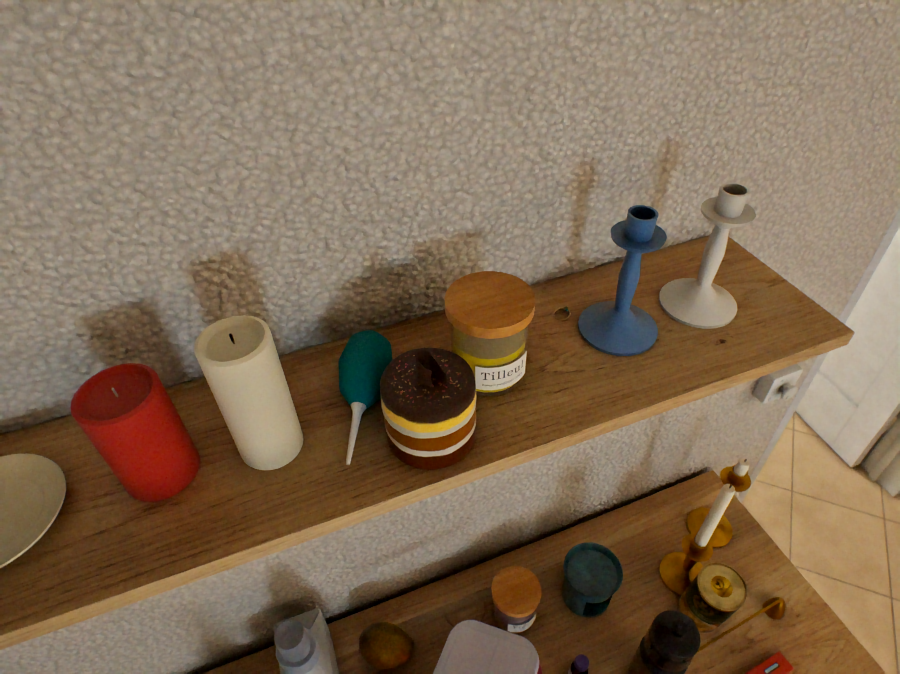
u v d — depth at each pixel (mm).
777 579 1126
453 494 987
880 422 2093
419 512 983
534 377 625
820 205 856
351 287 637
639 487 1250
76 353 565
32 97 422
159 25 424
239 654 1067
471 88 544
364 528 952
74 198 476
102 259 517
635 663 947
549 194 657
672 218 756
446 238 643
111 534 507
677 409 1091
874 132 797
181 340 600
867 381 2118
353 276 629
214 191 516
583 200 681
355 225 590
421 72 517
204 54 446
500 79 548
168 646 961
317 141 522
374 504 522
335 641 1069
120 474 501
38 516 513
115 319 558
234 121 485
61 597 468
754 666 1018
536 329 678
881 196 900
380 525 964
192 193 510
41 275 505
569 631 1070
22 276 500
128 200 493
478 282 586
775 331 664
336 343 670
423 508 980
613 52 574
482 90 549
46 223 480
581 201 681
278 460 544
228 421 508
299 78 483
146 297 555
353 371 577
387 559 1044
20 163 446
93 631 859
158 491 520
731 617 1078
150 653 955
